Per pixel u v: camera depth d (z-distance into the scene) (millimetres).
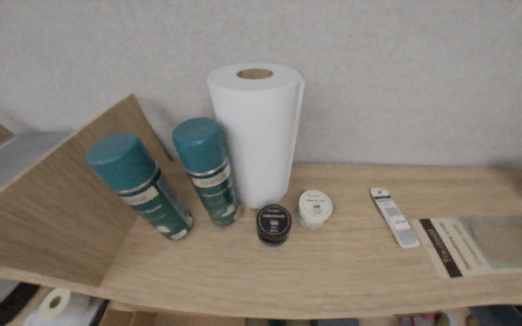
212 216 259
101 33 227
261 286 223
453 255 235
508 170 372
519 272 208
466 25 196
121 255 247
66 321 534
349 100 295
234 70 206
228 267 241
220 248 261
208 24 223
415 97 280
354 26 215
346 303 204
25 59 249
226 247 262
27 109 324
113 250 243
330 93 288
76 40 232
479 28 196
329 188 346
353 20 211
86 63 258
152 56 253
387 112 306
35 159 274
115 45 240
